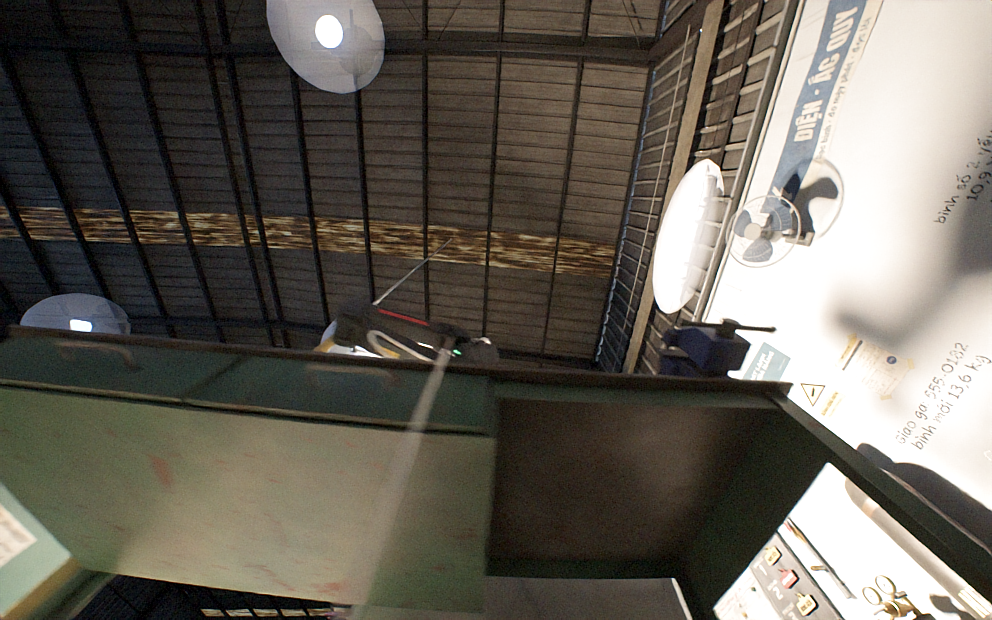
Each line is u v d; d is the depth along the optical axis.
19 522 0.616
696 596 0.683
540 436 0.571
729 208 2.452
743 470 0.597
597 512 0.669
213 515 0.479
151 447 0.413
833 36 1.603
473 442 0.397
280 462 0.419
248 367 0.465
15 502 0.610
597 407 0.543
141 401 0.392
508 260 5.959
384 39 4.349
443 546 0.500
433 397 0.444
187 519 0.486
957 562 0.285
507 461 0.598
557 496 0.644
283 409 0.389
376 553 0.513
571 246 5.734
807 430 0.439
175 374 0.428
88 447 0.417
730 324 0.538
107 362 0.436
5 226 5.565
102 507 0.481
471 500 0.447
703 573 0.671
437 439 0.395
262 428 0.392
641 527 0.697
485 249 5.915
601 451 0.588
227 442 0.405
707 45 2.830
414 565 0.528
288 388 0.428
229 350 0.498
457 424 0.397
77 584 0.569
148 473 0.438
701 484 0.635
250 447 0.408
